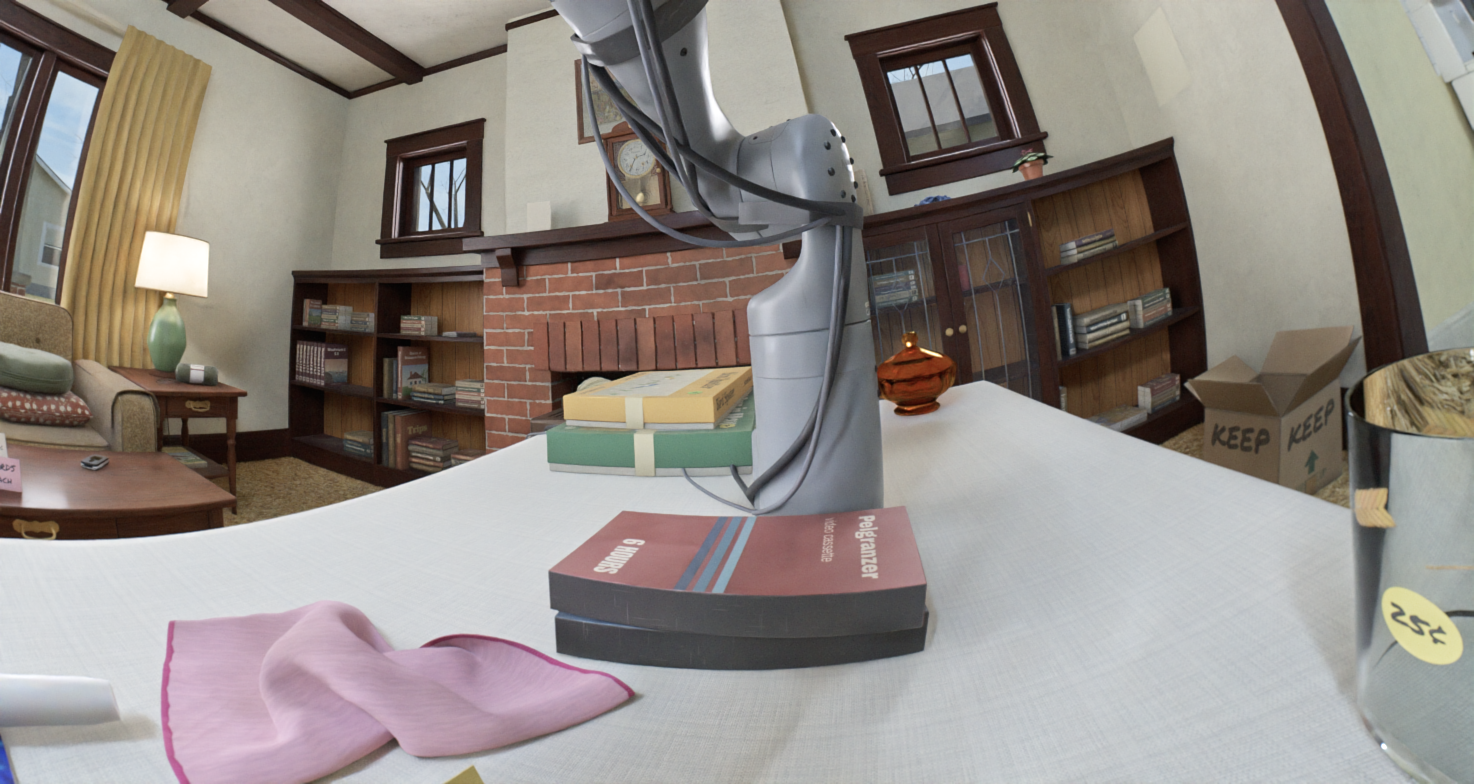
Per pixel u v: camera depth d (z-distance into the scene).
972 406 0.500
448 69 3.354
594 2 0.301
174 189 2.210
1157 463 0.153
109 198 1.825
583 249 2.041
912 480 0.339
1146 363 1.123
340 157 3.518
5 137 2.073
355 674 0.115
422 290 2.782
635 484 0.475
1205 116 0.957
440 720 0.104
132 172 1.986
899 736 0.070
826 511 0.245
